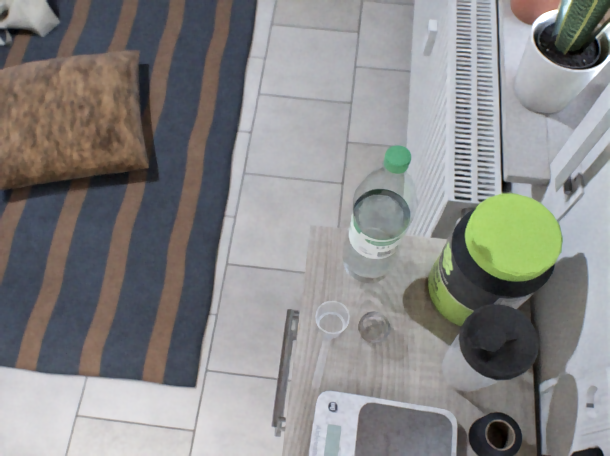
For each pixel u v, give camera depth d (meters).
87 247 1.871
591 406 0.711
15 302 1.793
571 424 0.770
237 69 2.171
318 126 2.077
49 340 1.737
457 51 1.325
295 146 2.042
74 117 1.882
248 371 1.708
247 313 1.783
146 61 2.196
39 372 1.709
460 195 1.102
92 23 2.278
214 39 2.240
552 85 0.920
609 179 0.741
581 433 0.714
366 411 0.843
